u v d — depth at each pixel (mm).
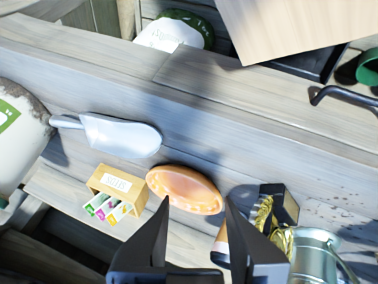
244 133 307
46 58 349
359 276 531
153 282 118
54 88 393
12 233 645
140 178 552
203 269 118
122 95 339
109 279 116
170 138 379
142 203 582
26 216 691
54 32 427
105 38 421
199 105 310
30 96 434
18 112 411
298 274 399
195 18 828
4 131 388
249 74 356
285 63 868
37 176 755
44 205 738
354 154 279
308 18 194
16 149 404
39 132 450
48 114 465
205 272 116
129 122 352
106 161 551
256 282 123
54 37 417
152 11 904
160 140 385
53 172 769
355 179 294
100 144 420
